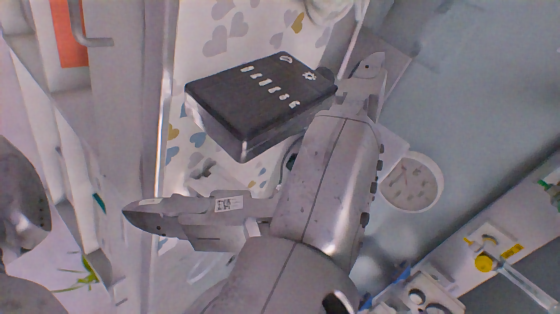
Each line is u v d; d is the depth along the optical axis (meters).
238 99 0.295
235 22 0.303
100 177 0.798
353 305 0.111
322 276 0.105
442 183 0.595
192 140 0.376
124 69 0.346
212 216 0.149
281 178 0.689
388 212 0.764
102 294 2.189
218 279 0.920
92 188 0.937
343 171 0.127
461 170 0.616
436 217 0.685
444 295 0.639
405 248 0.767
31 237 0.507
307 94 0.325
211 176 0.421
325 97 0.336
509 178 0.565
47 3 0.561
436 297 0.634
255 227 0.151
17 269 1.443
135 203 0.165
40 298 0.363
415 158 0.593
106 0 0.319
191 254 0.625
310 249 0.111
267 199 0.153
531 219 0.549
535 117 0.510
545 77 0.485
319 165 0.131
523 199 0.547
